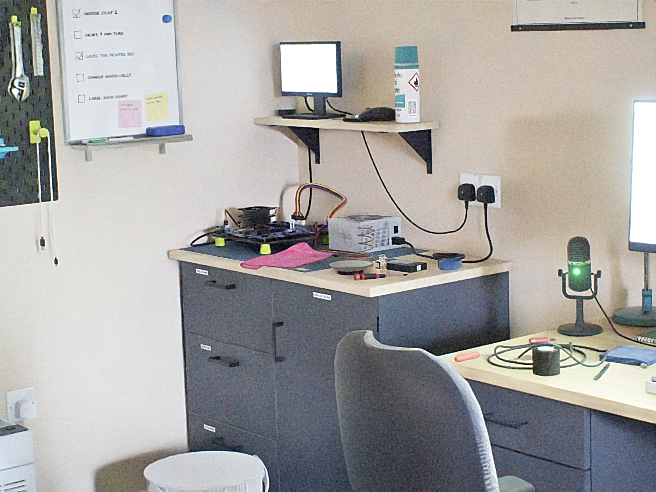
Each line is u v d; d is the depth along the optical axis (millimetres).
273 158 4555
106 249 4220
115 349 4271
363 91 4332
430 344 3789
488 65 3922
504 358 3155
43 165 4055
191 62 4335
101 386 4255
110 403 4279
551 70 3752
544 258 3851
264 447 4127
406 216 4219
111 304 4248
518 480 2583
